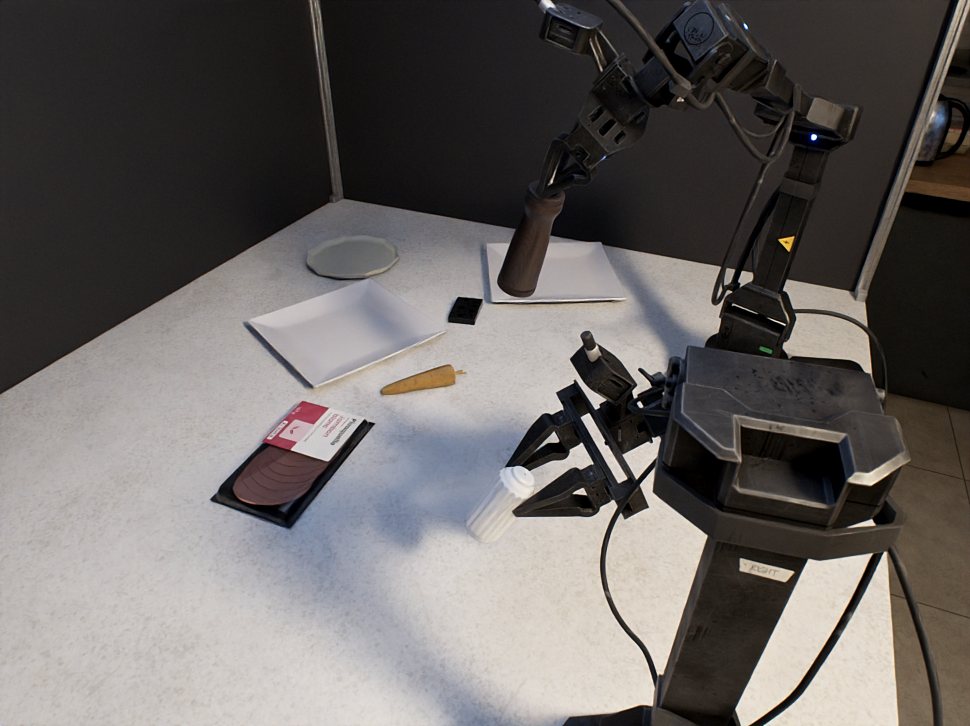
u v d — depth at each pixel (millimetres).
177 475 869
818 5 1084
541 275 1343
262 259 1416
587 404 633
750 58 557
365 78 1507
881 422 275
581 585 731
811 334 1174
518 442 930
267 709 612
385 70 1476
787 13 1109
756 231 925
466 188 1553
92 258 1109
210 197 1322
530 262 733
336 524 802
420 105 1487
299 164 1552
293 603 709
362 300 1251
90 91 1032
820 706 615
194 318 1208
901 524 274
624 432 594
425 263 1402
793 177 844
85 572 738
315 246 1427
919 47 1056
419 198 1622
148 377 1053
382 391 1010
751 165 1265
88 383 1039
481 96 1416
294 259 1416
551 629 685
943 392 2429
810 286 1328
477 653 662
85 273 1103
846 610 301
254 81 1355
